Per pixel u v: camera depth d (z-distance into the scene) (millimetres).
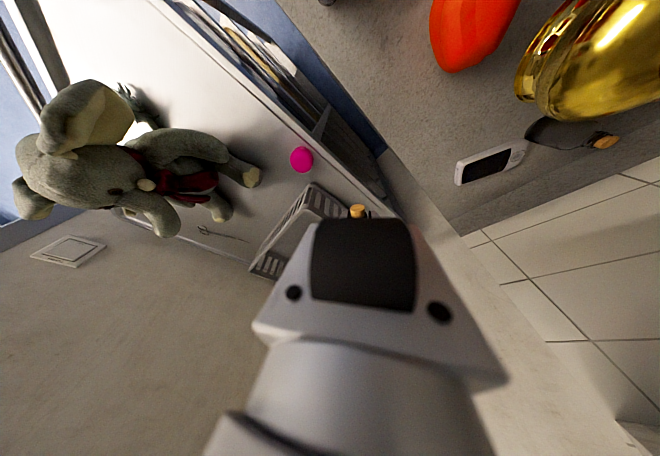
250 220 433
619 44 126
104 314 385
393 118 256
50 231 396
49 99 965
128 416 336
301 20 187
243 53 341
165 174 214
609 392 178
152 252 506
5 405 268
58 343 328
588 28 135
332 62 212
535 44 187
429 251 61
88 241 424
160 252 519
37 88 249
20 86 238
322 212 275
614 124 243
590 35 135
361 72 218
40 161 140
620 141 254
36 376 297
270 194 358
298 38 722
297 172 312
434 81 220
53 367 312
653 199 213
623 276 205
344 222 54
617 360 183
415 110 246
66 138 124
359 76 221
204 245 550
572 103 163
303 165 273
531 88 214
